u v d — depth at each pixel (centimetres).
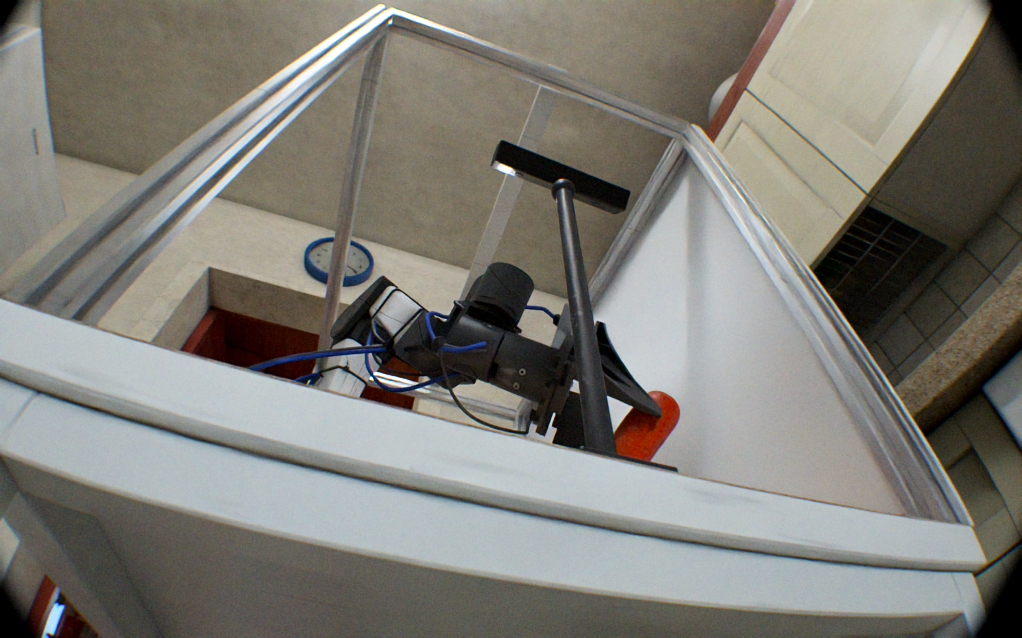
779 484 50.3
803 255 107.0
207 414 19.2
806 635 34.8
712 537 23.5
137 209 27.0
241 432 19.2
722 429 61.7
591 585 20.5
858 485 41.3
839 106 106.0
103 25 167.0
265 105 39.8
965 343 42.8
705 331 71.2
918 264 109.4
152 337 152.7
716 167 74.4
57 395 18.2
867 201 94.0
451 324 53.4
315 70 48.7
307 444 19.8
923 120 82.7
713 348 68.3
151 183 28.1
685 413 70.3
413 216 219.6
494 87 183.7
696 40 170.4
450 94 185.8
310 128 195.0
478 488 21.1
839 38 109.6
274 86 43.2
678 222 87.7
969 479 42.5
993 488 39.7
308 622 34.0
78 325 19.7
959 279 98.7
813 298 49.3
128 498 16.8
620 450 41.6
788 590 23.3
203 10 165.9
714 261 73.7
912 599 25.2
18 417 16.9
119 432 18.2
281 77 44.9
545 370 46.5
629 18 166.9
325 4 165.8
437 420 22.9
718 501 24.9
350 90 185.3
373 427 21.5
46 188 125.9
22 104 106.1
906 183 90.8
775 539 24.3
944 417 46.6
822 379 48.8
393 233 225.5
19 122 107.2
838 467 43.9
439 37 80.1
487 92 185.0
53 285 21.3
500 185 209.1
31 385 17.9
